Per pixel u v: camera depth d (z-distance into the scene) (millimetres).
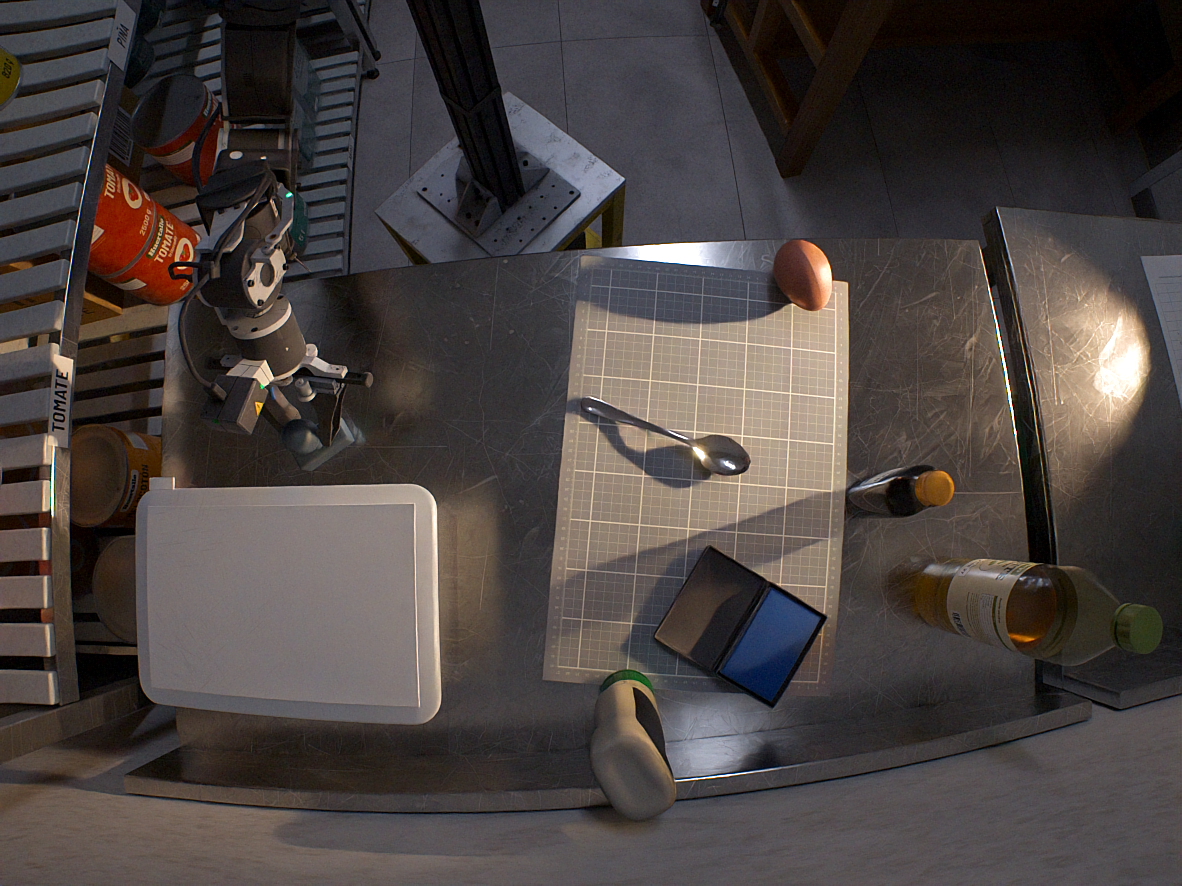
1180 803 342
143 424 932
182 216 974
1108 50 1533
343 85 1458
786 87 1473
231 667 491
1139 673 548
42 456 523
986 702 577
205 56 1018
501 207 1067
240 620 496
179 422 647
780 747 556
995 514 632
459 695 614
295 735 609
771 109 1511
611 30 1669
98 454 777
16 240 551
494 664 618
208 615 496
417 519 506
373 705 488
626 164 1614
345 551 503
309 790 509
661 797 429
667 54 1657
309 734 609
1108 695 529
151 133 837
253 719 611
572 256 665
